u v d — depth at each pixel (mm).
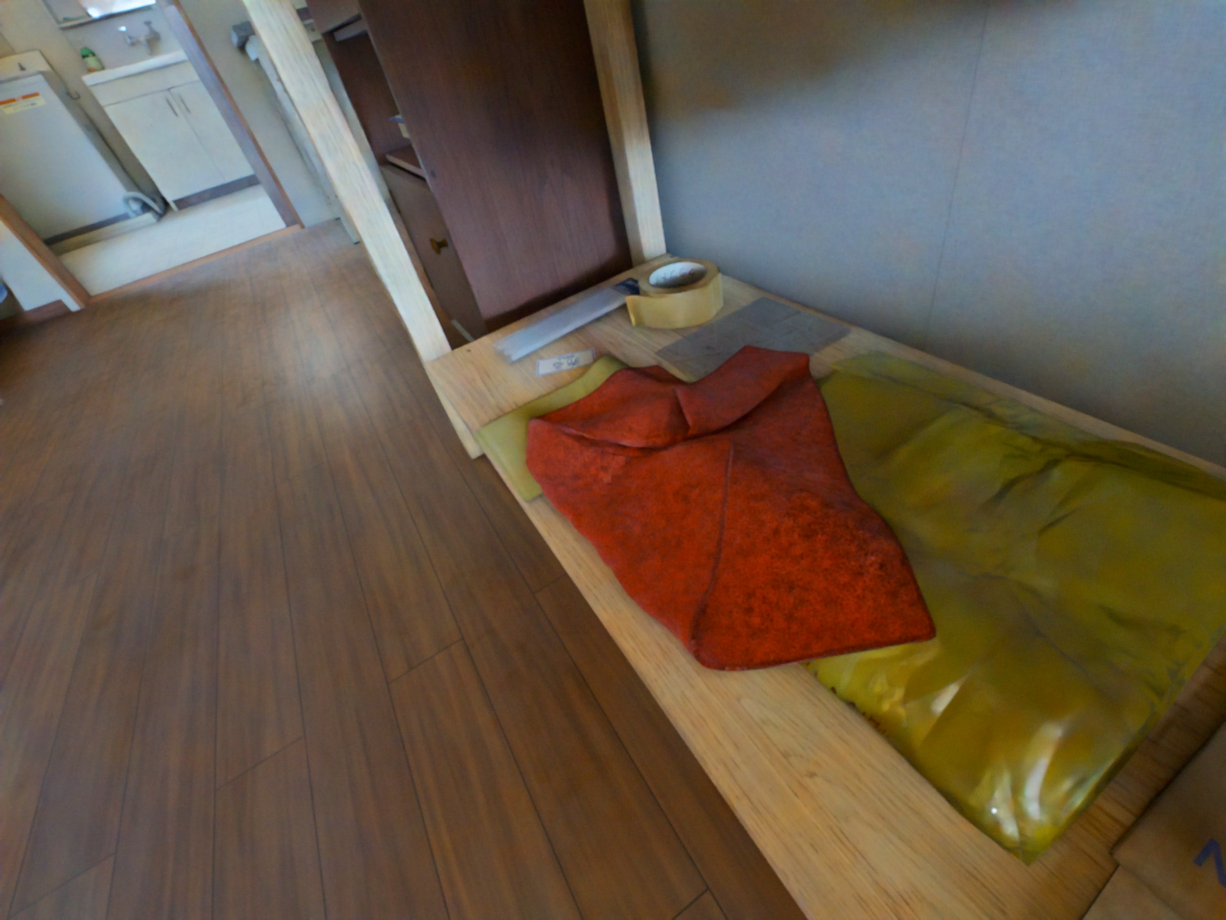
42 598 925
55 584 947
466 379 770
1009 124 458
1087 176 430
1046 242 476
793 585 396
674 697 377
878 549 377
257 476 1070
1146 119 387
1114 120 402
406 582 782
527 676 635
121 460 1235
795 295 773
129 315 2099
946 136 505
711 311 749
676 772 527
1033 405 511
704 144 786
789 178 684
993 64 448
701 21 684
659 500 491
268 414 1254
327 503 959
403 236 2132
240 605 816
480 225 890
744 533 435
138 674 758
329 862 531
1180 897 251
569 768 550
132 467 1200
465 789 556
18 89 3132
